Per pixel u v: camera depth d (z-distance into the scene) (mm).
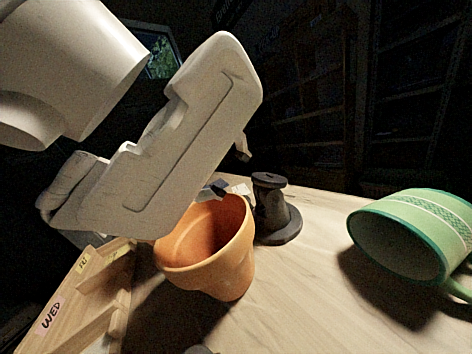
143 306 222
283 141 1703
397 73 1627
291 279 193
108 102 70
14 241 1283
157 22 1847
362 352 124
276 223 261
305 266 203
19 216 1282
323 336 139
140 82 1788
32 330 180
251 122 2203
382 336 129
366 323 138
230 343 154
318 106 1518
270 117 1719
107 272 282
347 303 155
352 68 978
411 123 1480
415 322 130
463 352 110
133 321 206
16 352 161
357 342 130
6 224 1247
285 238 245
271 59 1280
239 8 1651
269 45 1613
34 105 50
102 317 195
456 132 1977
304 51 1192
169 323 189
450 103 3196
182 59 2098
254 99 136
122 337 187
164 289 237
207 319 181
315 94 1433
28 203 1397
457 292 126
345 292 164
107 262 342
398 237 195
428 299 140
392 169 1271
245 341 152
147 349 171
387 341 125
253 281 206
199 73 87
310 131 1439
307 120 1365
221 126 123
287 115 1506
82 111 58
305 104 1302
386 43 1750
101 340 189
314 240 236
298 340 142
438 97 3949
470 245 131
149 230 116
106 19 58
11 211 1252
